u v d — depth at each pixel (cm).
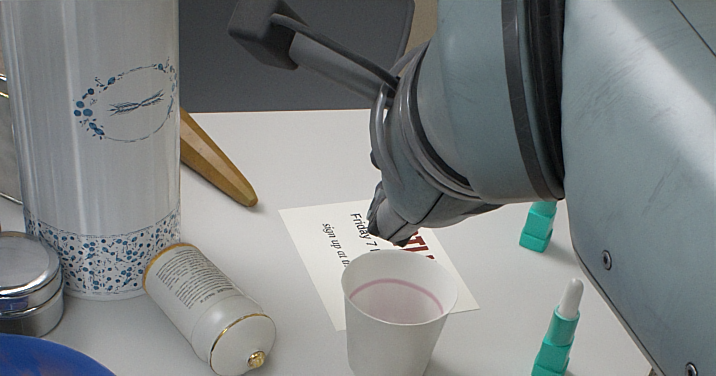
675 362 20.9
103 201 69.6
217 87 134.9
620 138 22.5
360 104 137.0
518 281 82.9
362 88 40.1
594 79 23.5
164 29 64.6
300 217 84.7
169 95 68.1
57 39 61.8
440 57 26.5
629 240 21.9
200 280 70.6
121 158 67.9
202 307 69.4
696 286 20.1
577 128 23.5
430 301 73.4
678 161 21.2
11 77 65.5
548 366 74.5
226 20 130.6
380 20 131.5
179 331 71.5
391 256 72.5
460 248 84.8
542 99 26.3
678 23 23.5
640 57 23.1
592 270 23.8
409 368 71.4
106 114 65.4
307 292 78.7
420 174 38.1
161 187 71.7
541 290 82.5
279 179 87.9
